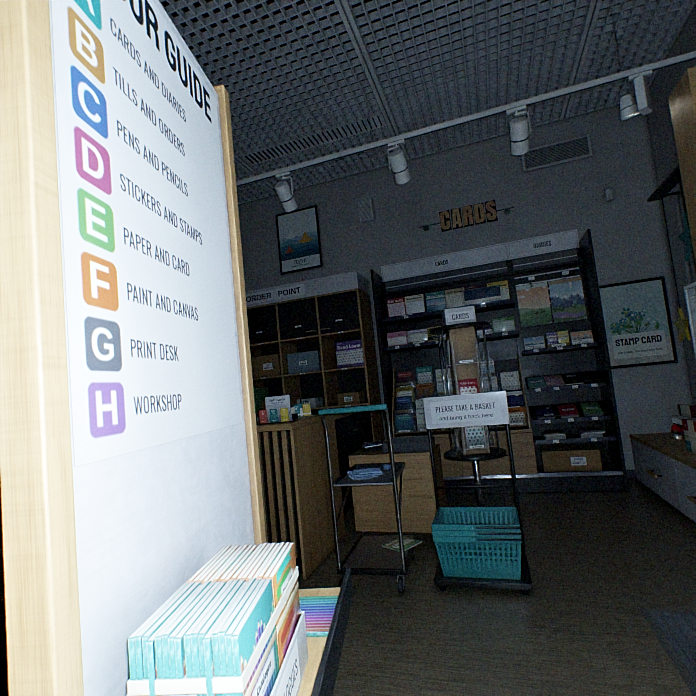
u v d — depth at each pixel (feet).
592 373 13.121
